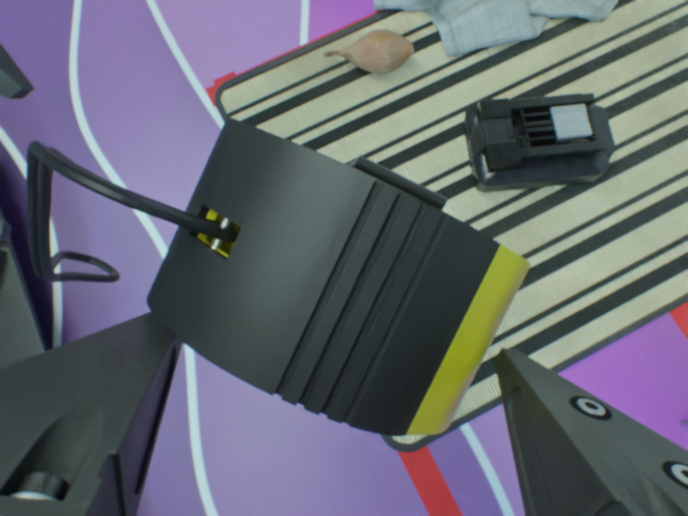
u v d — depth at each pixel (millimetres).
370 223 91
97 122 481
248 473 392
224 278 96
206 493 389
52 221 455
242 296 95
